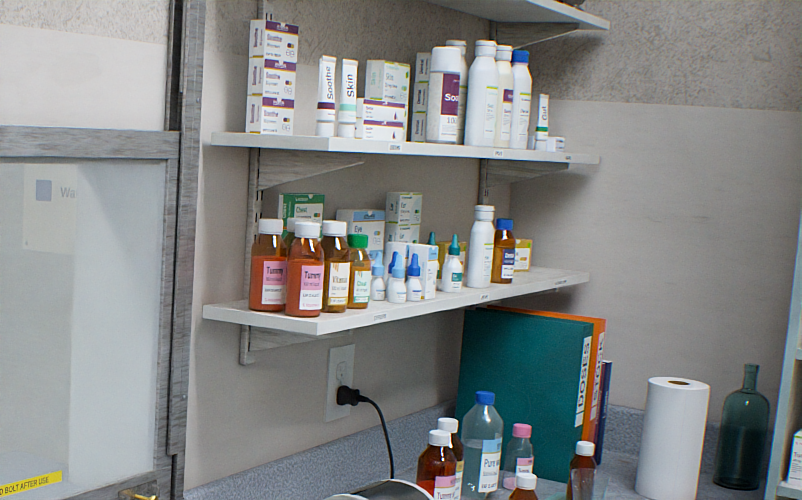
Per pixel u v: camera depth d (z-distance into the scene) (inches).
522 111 82.09
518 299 100.87
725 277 89.98
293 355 75.95
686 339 92.46
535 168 91.94
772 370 88.54
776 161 86.49
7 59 52.99
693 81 89.59
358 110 64.98
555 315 91.20
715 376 91.35
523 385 88.49
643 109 92.31
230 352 70.31
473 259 80.53
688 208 91.12
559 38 95.77
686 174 90.88
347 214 74.84
